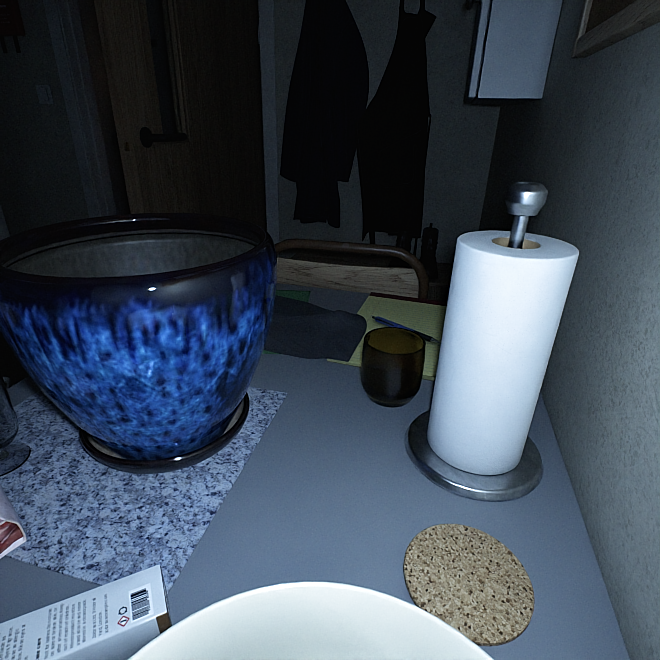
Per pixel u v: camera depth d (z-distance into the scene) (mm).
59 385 351
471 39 1652
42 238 441
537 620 323
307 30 1645
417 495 429
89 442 447
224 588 340
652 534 317
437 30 1668
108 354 325
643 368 361
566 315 576
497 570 352
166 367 346
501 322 367
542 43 876
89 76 2212
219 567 356
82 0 3387
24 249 423
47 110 2230
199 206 1520
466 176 1854
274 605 254
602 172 514
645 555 323
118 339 320
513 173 1172
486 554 365
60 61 2088
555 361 596
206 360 363
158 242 536
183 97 1355
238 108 1733
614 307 432
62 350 324
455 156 1833
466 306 383
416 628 243
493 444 420
